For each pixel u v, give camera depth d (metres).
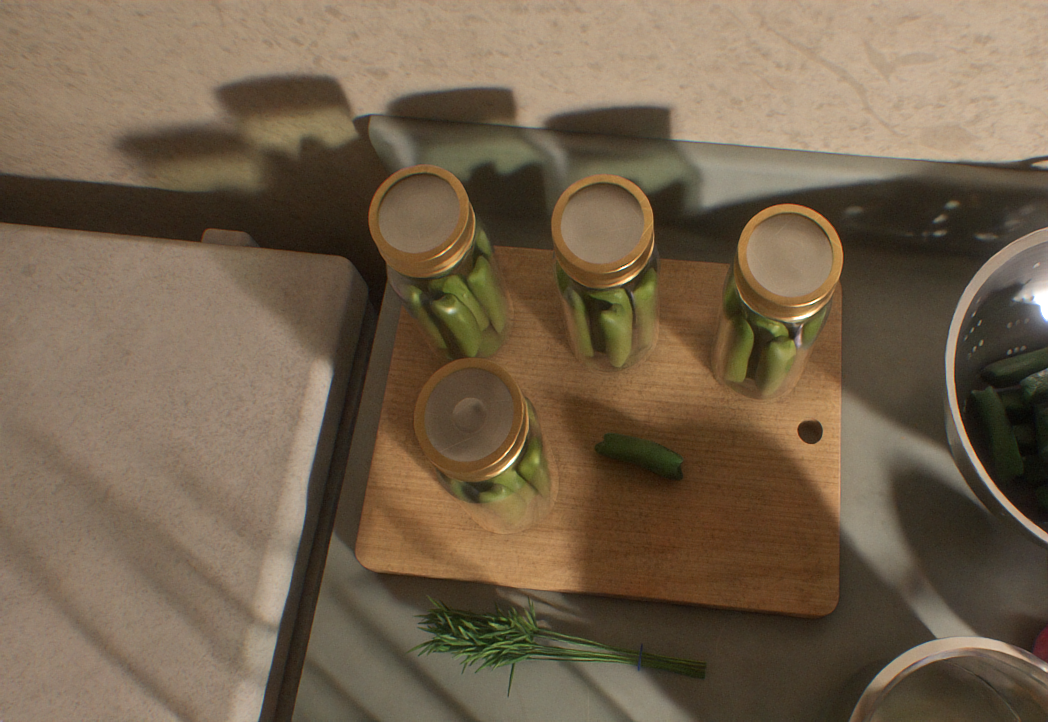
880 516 0.542
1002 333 0.530
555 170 0.560
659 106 0.510
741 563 0.516
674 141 0.537
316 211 0.684
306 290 0.598
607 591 0.513
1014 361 0.516
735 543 0.520
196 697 0.511
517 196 0.596
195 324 0.593
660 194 0.571
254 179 0.649
